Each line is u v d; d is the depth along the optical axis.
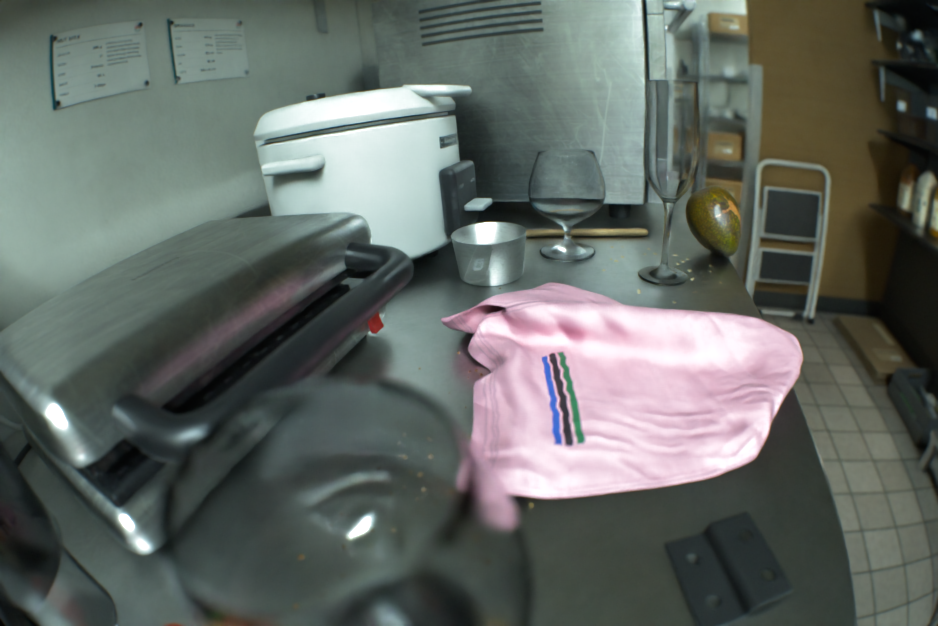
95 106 0.358
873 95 1.386
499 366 0.322
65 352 0.166
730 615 0.139
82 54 0.315
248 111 0.598
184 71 0.469
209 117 0.530
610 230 0.600
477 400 0.292
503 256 0.460
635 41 0.524
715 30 2.885
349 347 0.347
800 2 1.341
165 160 0.475
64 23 0.271
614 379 0.297
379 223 0.470
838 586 0.133
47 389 0.136
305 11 0.667
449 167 0.493
